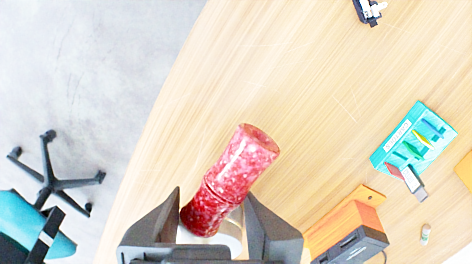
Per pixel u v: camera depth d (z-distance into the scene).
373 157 0.275
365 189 0.304
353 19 0.197
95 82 0.998
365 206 0.316
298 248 0.141
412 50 0.211
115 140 1.166
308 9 0.193
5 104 1.028
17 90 0.992
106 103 1.056
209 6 0.191
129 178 0.292
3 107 1.037
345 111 0.247
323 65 0.221
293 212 0.331
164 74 0.994
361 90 0.234
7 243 0.676
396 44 0.208
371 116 0.251
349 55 0.215
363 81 0.229
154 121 0.249
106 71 0.974
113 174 1.289
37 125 1.105
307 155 0.277
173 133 0.257
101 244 0.377
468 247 0.461
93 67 0.961
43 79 0.973
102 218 1.506
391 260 0.433
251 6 0.192
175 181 0.295
